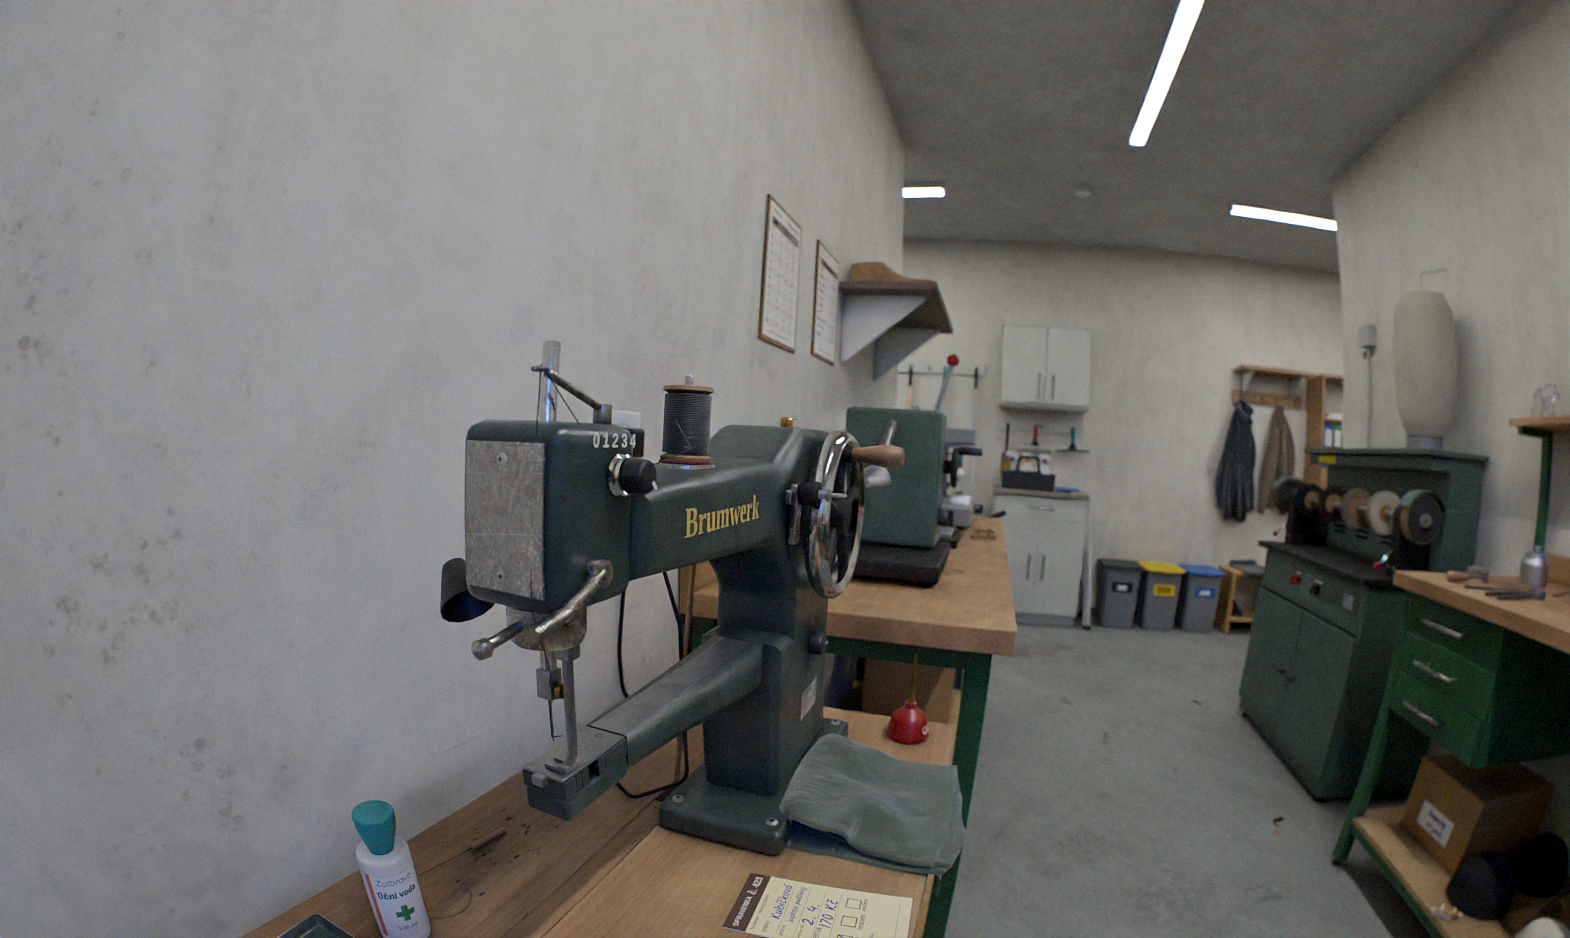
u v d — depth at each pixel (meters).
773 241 1.287
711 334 1.064
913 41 1.997
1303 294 3.633
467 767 0.560
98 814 0.194
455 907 0.377
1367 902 1.031
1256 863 1.340
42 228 0.158
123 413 0.238
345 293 0.404
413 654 0.499
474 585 0.275
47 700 0.176
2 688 0.145
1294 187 2.508
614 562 0.303
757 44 1.106
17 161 0.126
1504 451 1.238
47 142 0.142
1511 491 1.198
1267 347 3.758
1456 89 1.169
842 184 1.822
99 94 0.165
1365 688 1.513
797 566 0.579
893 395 2.965
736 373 1.182
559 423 0.266
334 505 0.416
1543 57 0.682
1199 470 3.971
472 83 0.481
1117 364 4.103
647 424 0.889
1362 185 2.006
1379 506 1.594
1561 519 0.953
